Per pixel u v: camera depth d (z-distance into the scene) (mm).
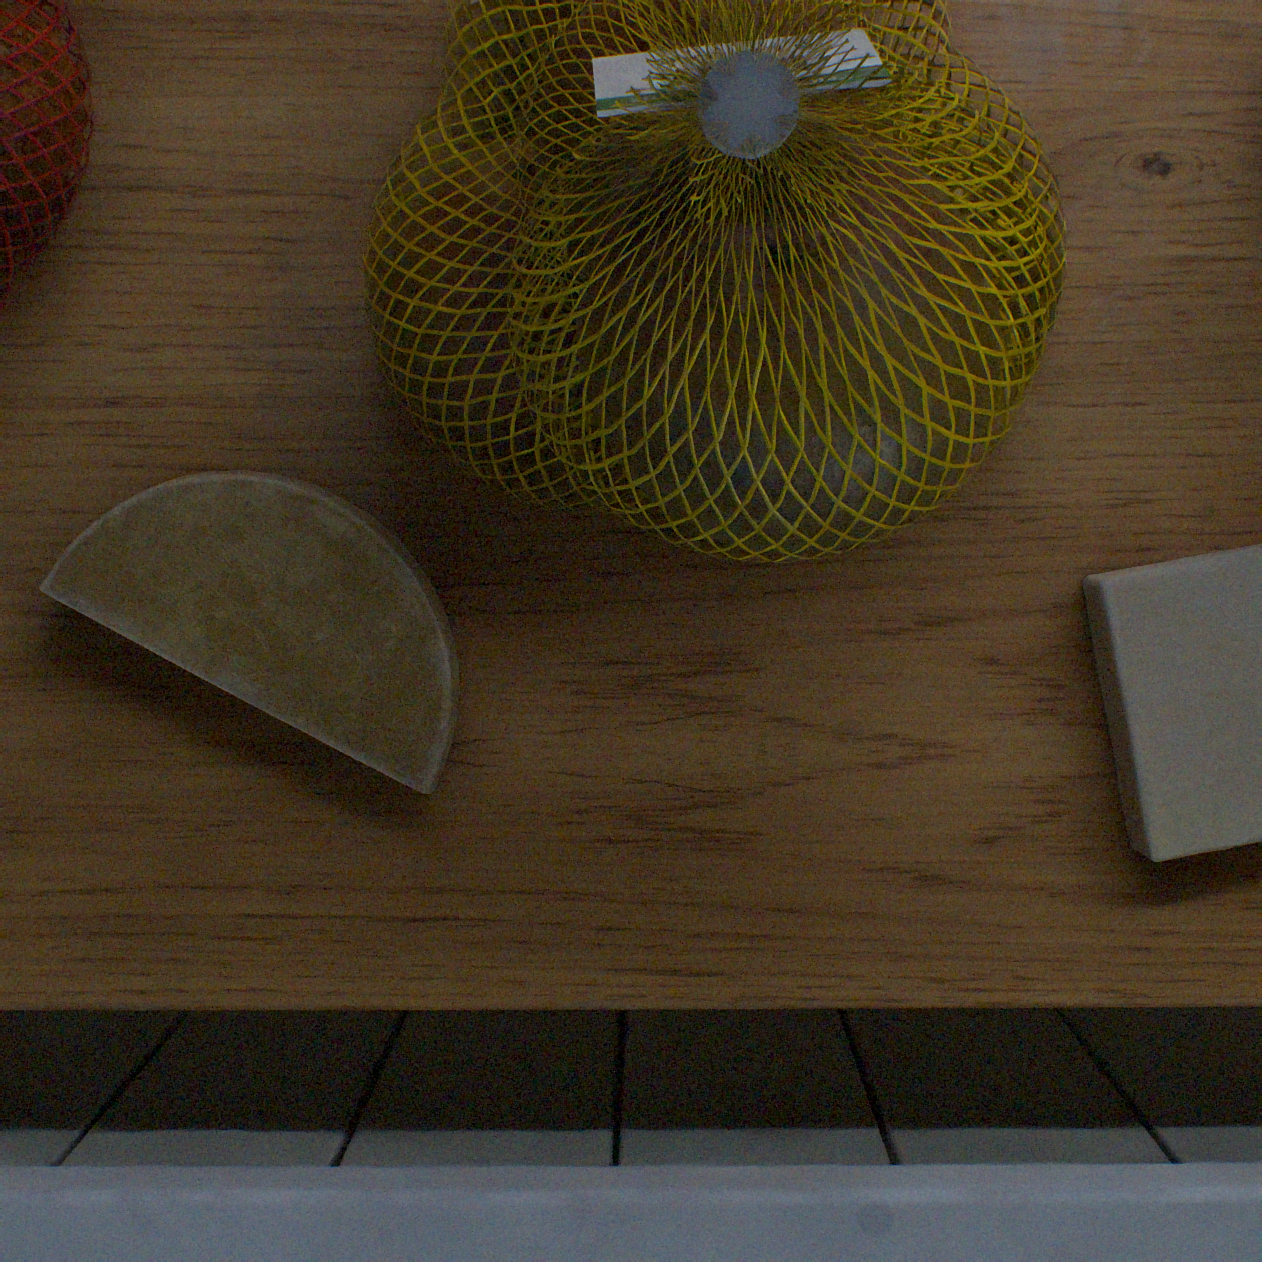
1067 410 791
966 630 796
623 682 798
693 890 803
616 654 797
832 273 539
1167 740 771
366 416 792
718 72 497
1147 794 773
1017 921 803
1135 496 793
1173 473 792
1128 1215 637
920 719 798
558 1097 931
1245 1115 899
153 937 805
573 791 801
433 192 712
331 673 769
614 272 555
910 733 799
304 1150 858
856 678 798
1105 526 793
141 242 788
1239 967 804
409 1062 988
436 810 801
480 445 710
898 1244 638
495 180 709
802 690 798
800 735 799
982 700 798
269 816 802
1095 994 805
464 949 805
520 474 713
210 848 803
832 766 800
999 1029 1042
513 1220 638
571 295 660
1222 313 788
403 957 805
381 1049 1012
